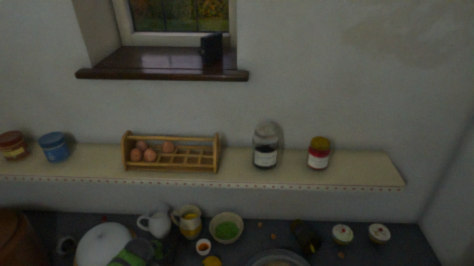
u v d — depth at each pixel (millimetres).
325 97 965
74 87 979
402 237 1238
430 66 891
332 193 1214
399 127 1019
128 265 675
